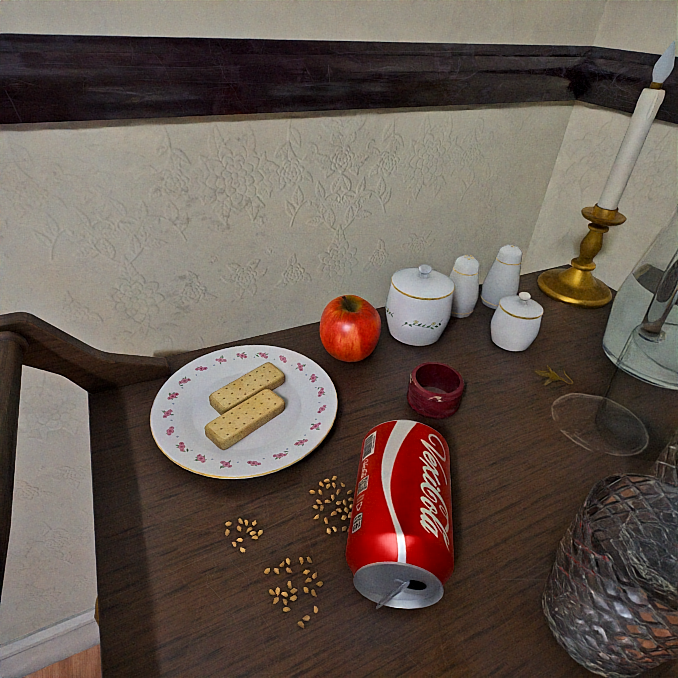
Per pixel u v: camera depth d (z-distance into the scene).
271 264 0.591
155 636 0.267
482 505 0.348
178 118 0.451
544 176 0.717
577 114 0.660
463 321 0.549
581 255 0.591
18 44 0.363
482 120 0.608
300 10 0.444
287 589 0.292
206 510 0.333
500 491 0.359
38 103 0.389
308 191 0.556
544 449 0.395
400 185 0.609
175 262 0.533
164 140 0.456
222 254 0.553
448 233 0.696
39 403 0.558
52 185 0.436
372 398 0.435
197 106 0.442
